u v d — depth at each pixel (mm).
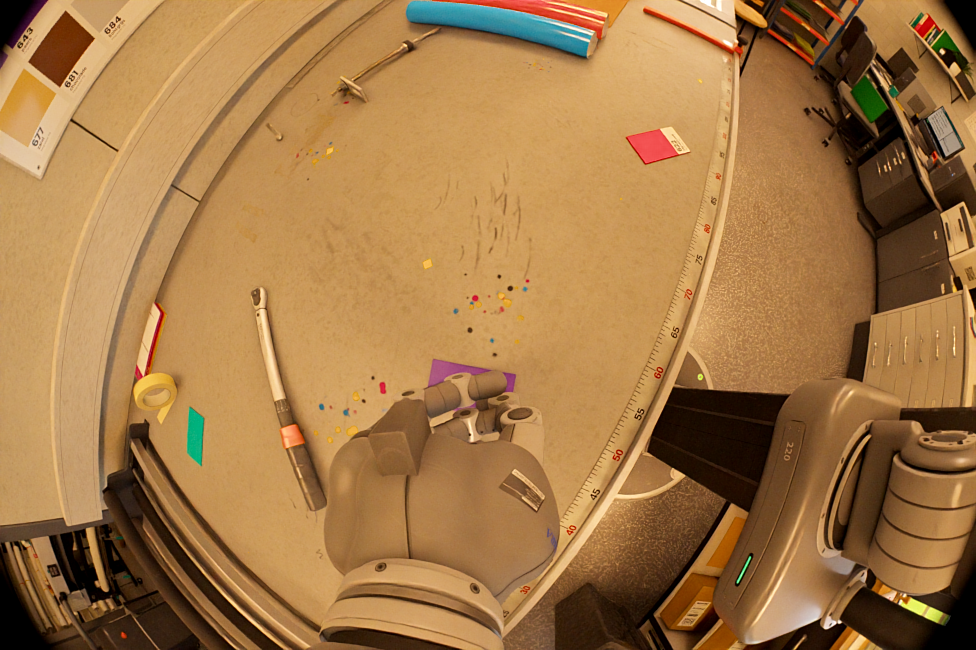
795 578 118
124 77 149
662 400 289
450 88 401
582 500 288
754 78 1398
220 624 265
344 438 323
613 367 312
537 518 103
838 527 119
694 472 563
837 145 1244
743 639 115
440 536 86
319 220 377
